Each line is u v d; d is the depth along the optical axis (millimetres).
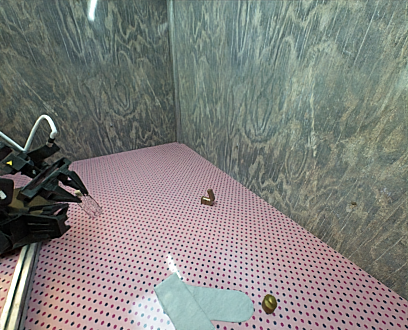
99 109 929
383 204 385
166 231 559
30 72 723
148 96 1043
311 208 541
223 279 430
